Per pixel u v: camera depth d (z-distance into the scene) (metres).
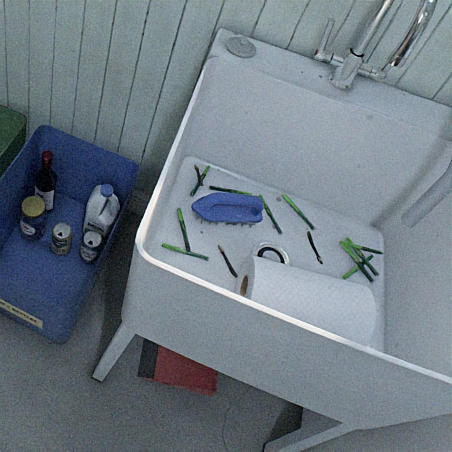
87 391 1.170
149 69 1.218
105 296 1.377
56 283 1.389
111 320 1.324
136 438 1.093
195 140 1.105
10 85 1.507
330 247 0.982
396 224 0.974
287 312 0.767
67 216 1.571
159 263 0.611
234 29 1.042
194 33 1.094
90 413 1.129
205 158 1.126
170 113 1.280
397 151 0.901
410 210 0.810
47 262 1.438
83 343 1.266
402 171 0.920
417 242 0.869
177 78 1.196
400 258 0.903
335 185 1.010
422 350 0.708
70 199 1.621
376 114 0.879
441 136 0.848
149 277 0.643
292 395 0.733
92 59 1.283
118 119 1.384
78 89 1.379
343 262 0.956
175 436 1.103
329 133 0.945
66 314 1.051
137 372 1.219
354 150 0.942
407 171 0.915
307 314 0.762
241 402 1.177
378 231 1.018
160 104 1.275
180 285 0.619
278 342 0.614
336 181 1.003
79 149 1.444
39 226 1.423
